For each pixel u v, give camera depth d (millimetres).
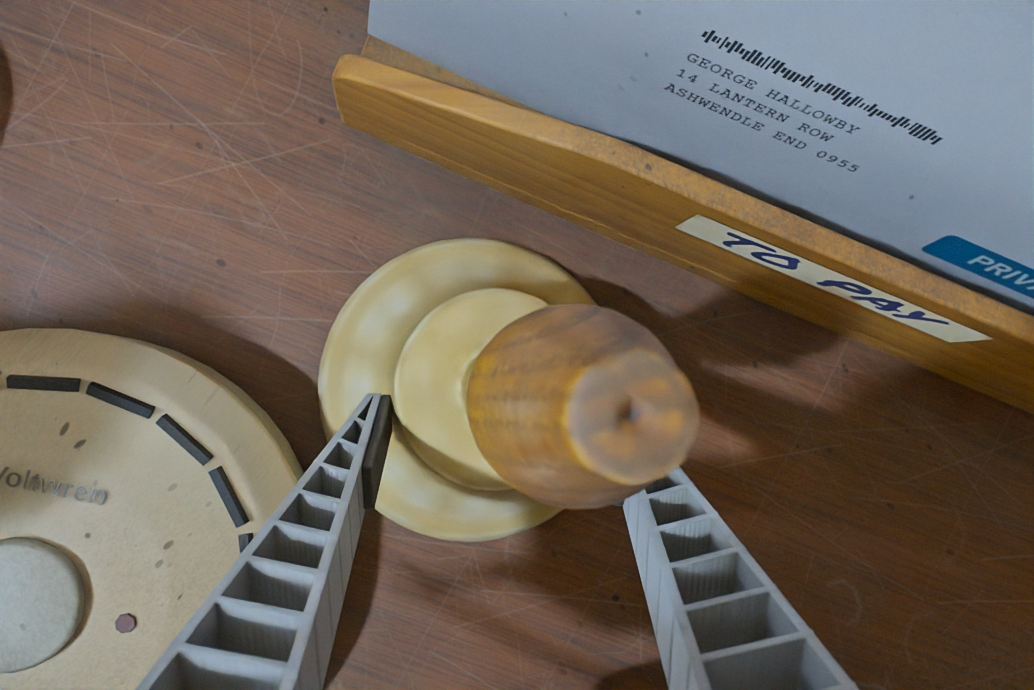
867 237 236
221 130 232
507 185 231
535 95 226
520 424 91
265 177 233
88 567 185
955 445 258
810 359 253
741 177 229
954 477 257
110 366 194
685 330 248
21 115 225
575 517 241
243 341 230
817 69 184
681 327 248
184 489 191
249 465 198
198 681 116
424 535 234
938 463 257
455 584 235
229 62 233
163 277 228
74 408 189
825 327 251
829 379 253
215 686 115
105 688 185
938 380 258
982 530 258
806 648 117
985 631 256
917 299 197
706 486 246
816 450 252
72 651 184
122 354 198
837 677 110
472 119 191
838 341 254
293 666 111
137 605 187
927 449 257
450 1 203
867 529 253
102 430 189
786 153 213
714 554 135
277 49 235
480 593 236
